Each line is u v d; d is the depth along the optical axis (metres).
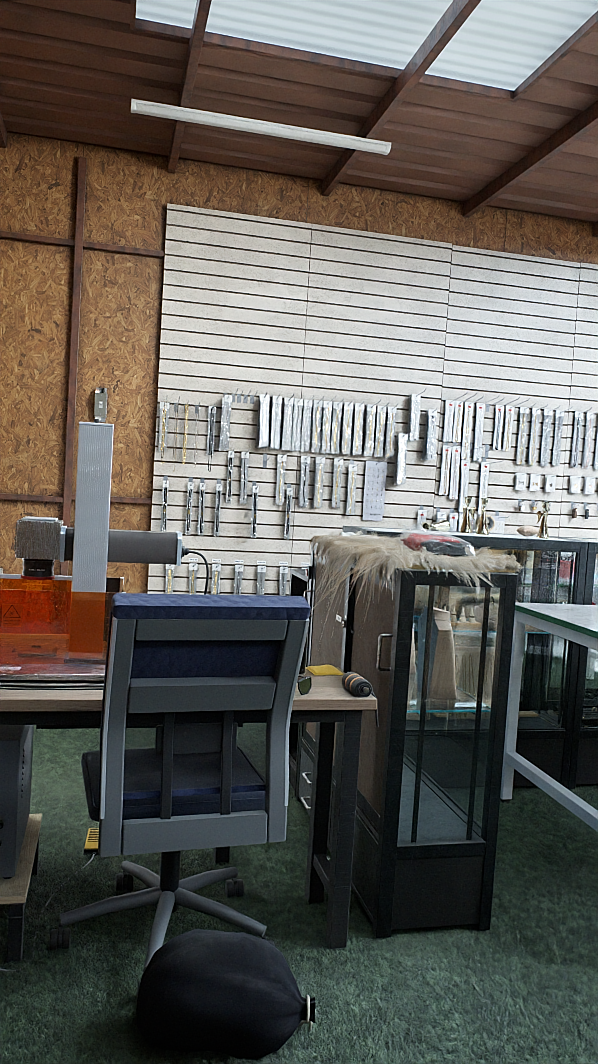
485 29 3.039
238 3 2.971
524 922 2.369
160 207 4.289
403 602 2.181
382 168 4.255
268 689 1.921
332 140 3.697
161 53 3.240
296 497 4.546
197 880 2.281
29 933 2.160
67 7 2.960
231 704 1.910
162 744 1.897
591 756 3.512
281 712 1.963
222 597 1.828
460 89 3.379
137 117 3.831
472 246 4.710
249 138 4.018
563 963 2.175
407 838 2.292
